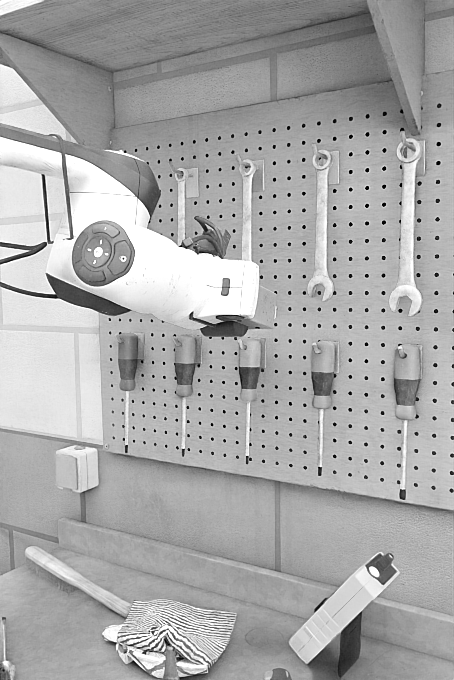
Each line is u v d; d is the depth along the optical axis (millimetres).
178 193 1088
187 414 1163
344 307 988
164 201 1147
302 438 1046
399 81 833
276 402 1064
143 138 1158
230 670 936
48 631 1047
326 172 947
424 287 922
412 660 953
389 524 1002
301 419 1043
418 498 954
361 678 913
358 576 871
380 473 982
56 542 1407
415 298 885
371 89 936
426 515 971
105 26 975
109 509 1313
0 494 1490
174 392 1173
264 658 964
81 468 1272
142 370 1208
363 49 957
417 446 948
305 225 1009
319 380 968
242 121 1051
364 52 956
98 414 1306
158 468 1236
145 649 942
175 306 733
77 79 1125
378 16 762
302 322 1027
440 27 898
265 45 1039
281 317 1046
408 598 997
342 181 971
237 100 1075
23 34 1001
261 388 1077
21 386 1419
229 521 1160
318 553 1071
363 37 955
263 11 929
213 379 1126
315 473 1039
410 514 983
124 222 675
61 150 704
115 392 1248
